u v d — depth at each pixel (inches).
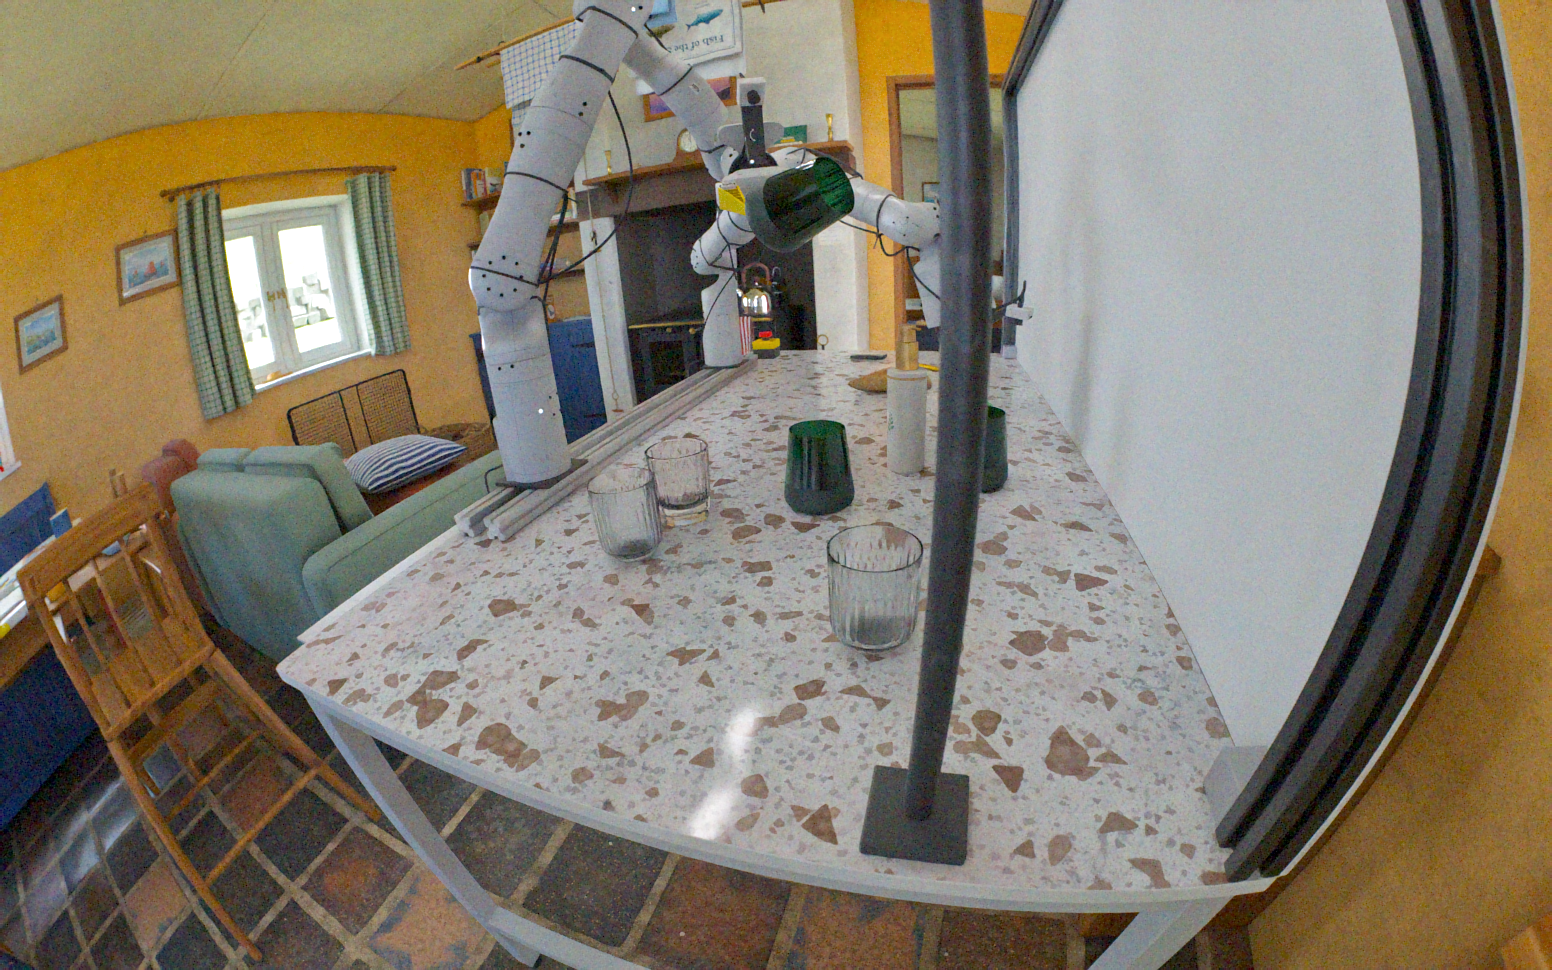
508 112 115.85
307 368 94.23
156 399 58.04
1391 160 5.08
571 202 123.18
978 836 11.09
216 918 24.35
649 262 122.78
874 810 11.62
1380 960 10.49
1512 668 8.98
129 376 51.61
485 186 119.96
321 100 72.23
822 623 19.03
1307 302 9.40
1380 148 5.28
